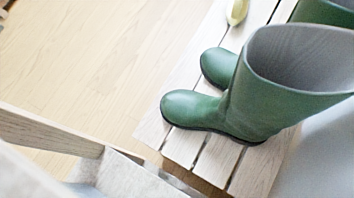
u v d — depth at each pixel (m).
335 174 0.329
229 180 0.550
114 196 0.503
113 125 1.096
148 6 1.318
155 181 0.503
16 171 0.130
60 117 1.146
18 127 0.293
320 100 0.219
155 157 1.019
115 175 0.518
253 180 0.525
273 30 0.257
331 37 0.238
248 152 0.547
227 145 0.559
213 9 0.702
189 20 1.248
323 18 0.266
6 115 0.270
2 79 1.272
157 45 1.219
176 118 0.554
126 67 1.197
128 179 0.512
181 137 0.580
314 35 0.248
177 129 0.588
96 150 0.515
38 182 0.126
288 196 0.452
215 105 0.484
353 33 0.219
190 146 0.569
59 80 1.222
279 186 0.529
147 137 0.591
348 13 0.241
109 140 1.073
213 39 0.666
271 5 0.680
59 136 0.375
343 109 0.406
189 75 0.636
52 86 1.214
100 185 0.515
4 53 1.334
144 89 1.140
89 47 1.271
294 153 0.541
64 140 0.392
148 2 1.328
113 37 1.274
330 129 0.417
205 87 0.618
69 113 1.147
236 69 0.294
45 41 1.326
